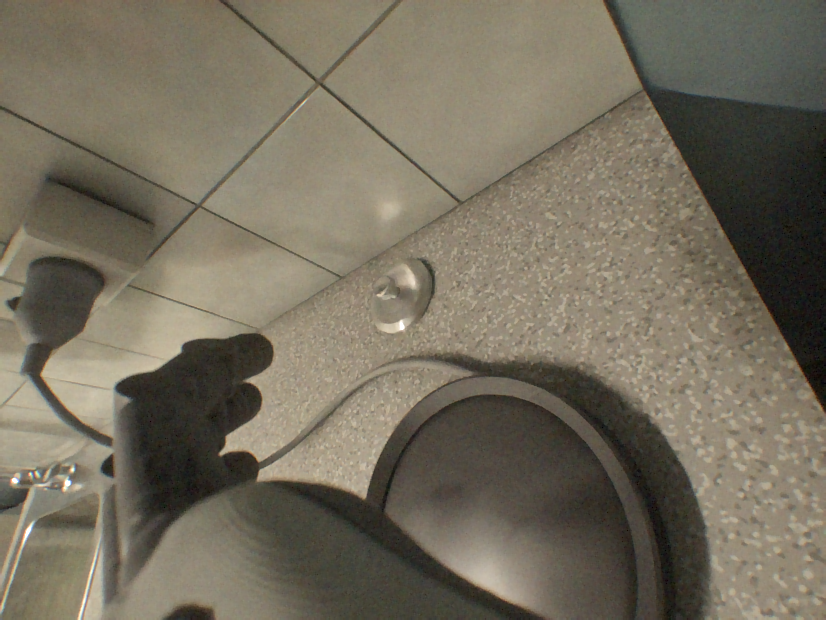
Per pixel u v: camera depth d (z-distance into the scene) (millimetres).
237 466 140
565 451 227
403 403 334
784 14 259
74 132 283
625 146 285
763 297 569
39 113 270
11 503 1357
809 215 427
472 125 302
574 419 226
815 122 330
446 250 361
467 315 323
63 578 887
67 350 533
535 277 295
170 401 87
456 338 322
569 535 212
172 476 66
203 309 477
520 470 239
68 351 535
